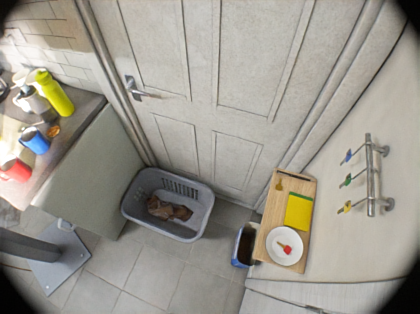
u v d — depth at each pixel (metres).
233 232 1.495
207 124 0.956
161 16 0.595
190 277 1.337
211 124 0.945
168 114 1.003
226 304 1.245
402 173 0.297
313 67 0.560
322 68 0.551
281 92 0.662
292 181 0.692
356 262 0.340
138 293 1.281
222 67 0.673
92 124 0.945
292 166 0.905
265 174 1.139
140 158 1.479
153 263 1.386
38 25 0.736
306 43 0.514
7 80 1.112
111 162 1.168
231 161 1.157
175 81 0.803
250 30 0.541
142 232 1.502
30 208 1.590
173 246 1.448
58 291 1.262
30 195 0.733
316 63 0.547
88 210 1.082
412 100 0.310
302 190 0.674
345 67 0.496
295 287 0.531
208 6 0.526
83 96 0.995
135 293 1.281
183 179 1.437
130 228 1.517
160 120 1.073
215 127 0.952
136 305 1.241
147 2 0.571
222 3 0.508
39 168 0.777
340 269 0.382
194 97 0.839
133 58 0.771
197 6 0.536
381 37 0.390
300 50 0.535
